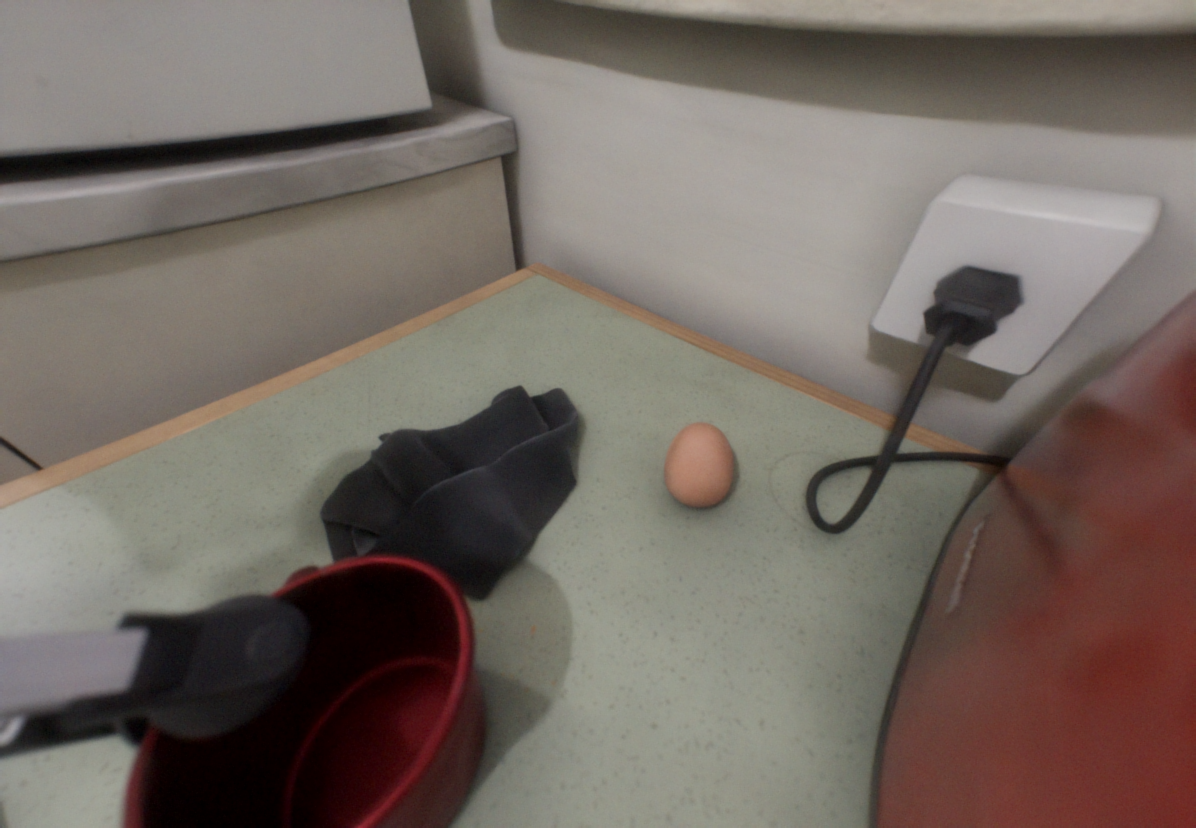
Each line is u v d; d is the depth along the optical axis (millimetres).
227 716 165
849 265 371
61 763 225
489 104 522
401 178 443
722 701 237
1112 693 116
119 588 276
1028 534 187
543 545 293
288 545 292
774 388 408
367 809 206
